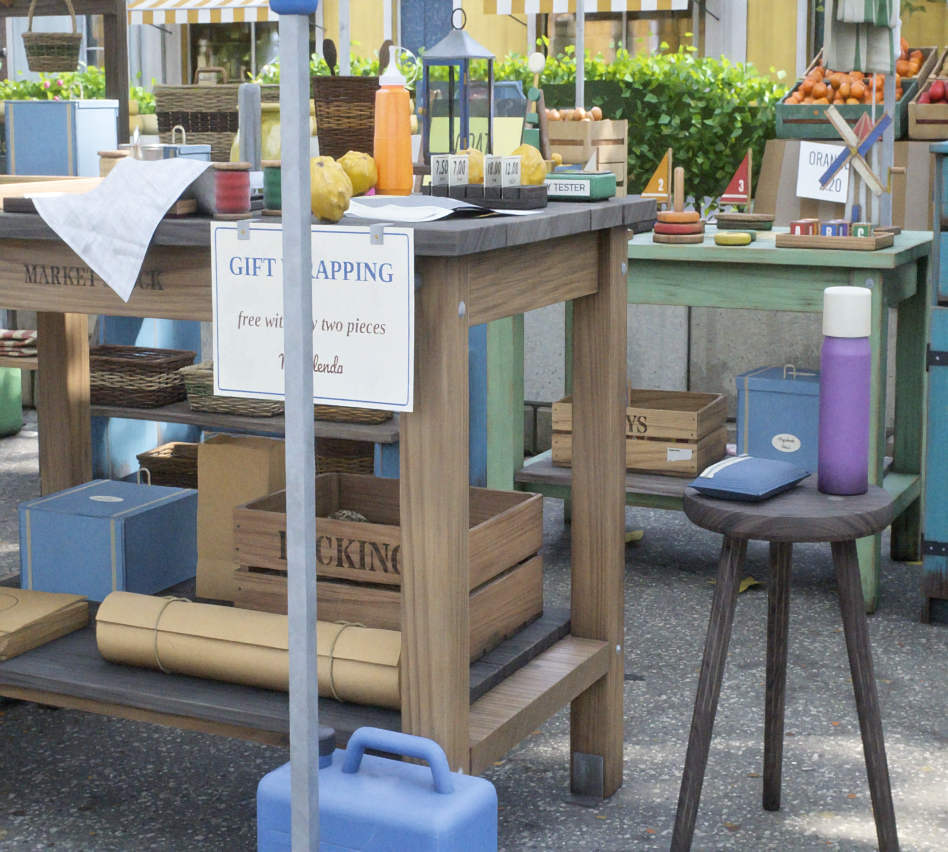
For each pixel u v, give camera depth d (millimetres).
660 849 2641
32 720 3197
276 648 2447
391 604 2614
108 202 2372
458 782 2172
